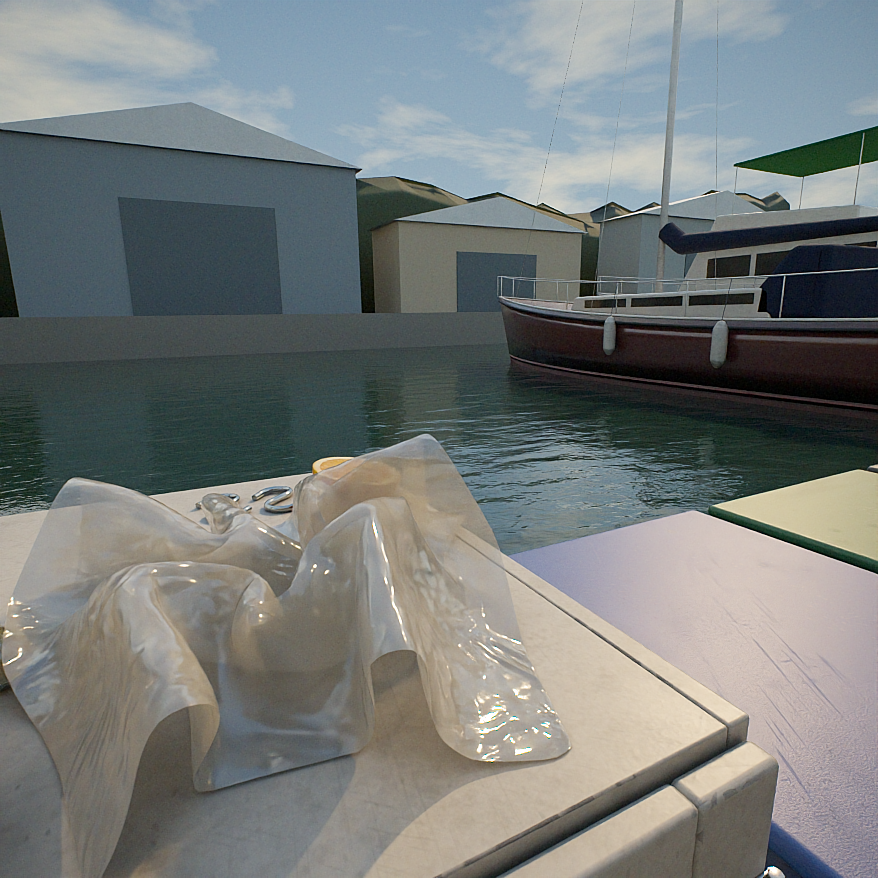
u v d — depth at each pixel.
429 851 0.183
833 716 0.407
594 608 0.561
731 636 0.509
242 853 0.183
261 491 0.545
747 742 0.237
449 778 0.212
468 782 0.210
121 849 0.185
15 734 0.237
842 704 0.419
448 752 0.224
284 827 0.192
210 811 0.199
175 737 0.234
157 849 0.185
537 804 0.200
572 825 0.200
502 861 0.186
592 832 0.197
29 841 0.188
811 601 0.568
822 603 0.564
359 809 0.199
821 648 0.489
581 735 0.232
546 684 0.264
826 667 0.463
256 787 0.209
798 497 0.884
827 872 0.296
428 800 0.202
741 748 0.233
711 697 0.254
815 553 0.680
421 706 0.251
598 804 0.204
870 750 0.375
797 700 0.424
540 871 0.183
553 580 0.621
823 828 0.319
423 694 0.259
